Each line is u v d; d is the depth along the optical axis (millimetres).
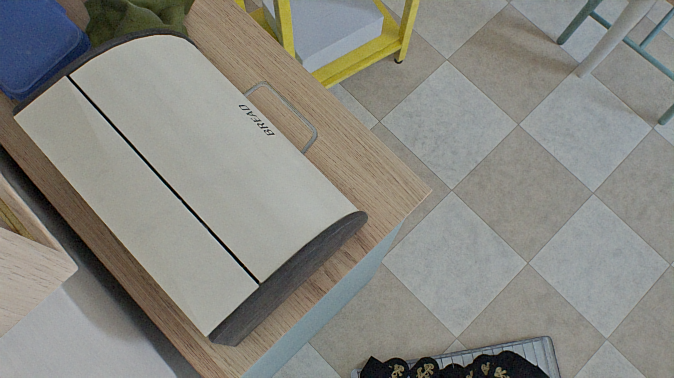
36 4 878
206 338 828
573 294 1735
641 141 1864
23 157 893
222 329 657
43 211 929
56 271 410
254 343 828
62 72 734
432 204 1799
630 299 1733
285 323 836
